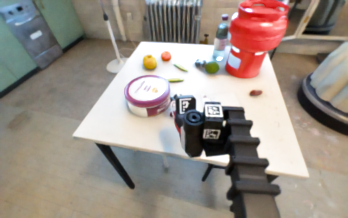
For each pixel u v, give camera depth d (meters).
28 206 1.139
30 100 1.906
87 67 2.331
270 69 0.832
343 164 1.222
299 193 1.107
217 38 0.826
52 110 1.774
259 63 0.742
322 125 1.465
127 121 0.648
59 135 1.541
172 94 0.742
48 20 2.259
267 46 0.646
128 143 0.579
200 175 1.222
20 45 1.989
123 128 0.626
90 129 0.631
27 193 1.199
